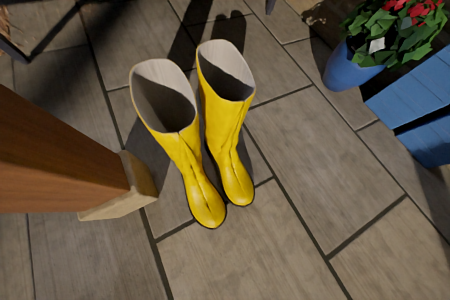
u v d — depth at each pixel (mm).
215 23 877
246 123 653
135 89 231
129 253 443
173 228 480
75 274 413
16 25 704
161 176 533
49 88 605
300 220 533
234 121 302
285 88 753
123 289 412
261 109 690
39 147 173
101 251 437
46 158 176
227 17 911
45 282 400
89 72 654
